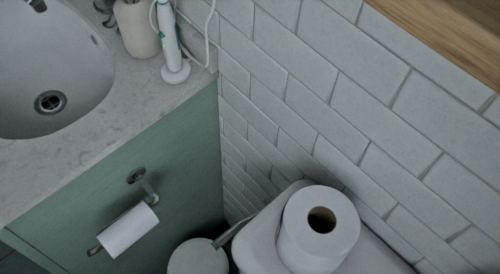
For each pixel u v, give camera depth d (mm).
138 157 833
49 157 717
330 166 715
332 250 608
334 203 646
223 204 1418
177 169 992
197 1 719
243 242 713
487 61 196
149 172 906
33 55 1001
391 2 215
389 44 459
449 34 201
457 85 427
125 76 800
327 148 687
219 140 1050
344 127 615
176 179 1025
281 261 699
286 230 620
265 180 991
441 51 210
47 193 700
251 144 920
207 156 1063
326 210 649
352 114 582
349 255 707
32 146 726
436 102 459
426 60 436
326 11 500
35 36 1003
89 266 1008
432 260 656
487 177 472
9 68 983
